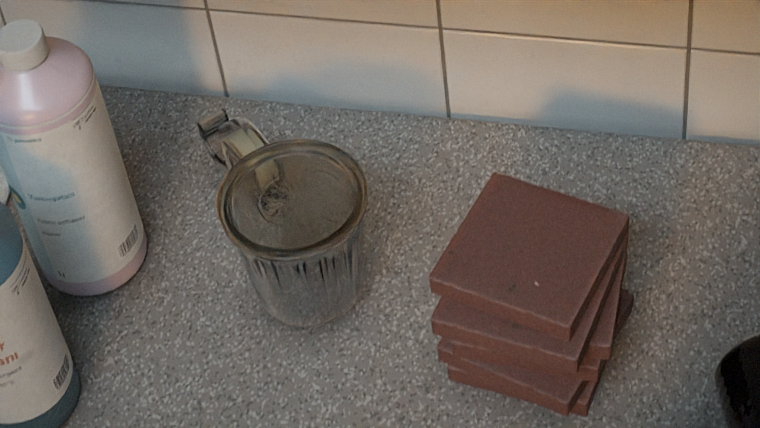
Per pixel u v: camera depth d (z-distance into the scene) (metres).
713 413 1.082
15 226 1.033
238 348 1.170
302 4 1.286
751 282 1.161
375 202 1.261
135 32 1.356
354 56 1.313
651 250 1.194
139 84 1.403
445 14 1.256
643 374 1.113
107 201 1.164
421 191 1.265
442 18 1.260
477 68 1.290
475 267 1.070
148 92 1.383
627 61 1.245
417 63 1.302
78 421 1.136
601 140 1.283
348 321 1.178
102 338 1.190
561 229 1.086
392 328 1.169
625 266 1.134
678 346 1.127
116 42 1.371
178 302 1.208
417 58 1.298
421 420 1.106
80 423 1.134
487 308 1.058
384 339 1.162
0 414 1.097
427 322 1.169
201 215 1.271
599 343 1.054
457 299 1.069
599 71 1.260
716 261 1.179
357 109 1.340
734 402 1.019
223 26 1.325
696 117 1.270
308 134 1.325
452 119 1.319
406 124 1.321
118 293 1.221
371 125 1.324
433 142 1.302
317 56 1.324
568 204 1.101
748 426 1.000
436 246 1.221
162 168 1.314
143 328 1.193
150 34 1.353
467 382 1.121
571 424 1.090
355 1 1.269
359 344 1.161
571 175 1.259
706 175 1.243
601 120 1.298
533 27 1.243
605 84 1.268
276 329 1.179
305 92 1.358
